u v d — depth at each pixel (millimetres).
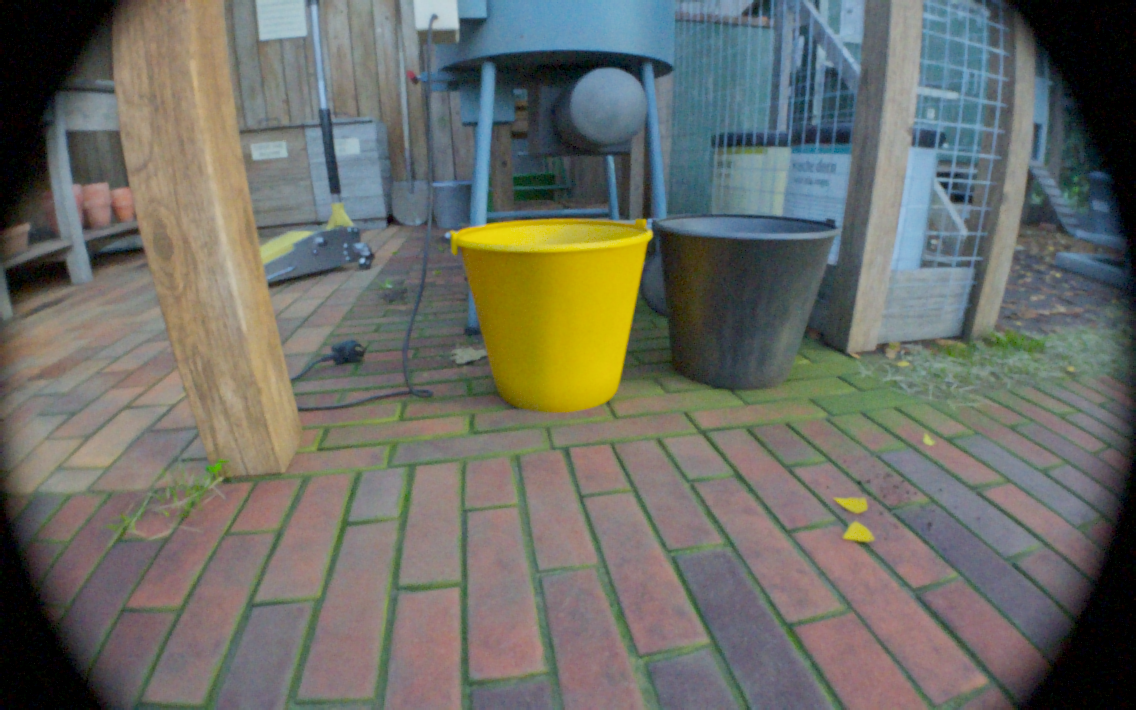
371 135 2771
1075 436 608
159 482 565
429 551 471
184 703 312
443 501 543
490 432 689
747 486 562
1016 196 862
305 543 479
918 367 835
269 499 546
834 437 646
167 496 546
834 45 1366
